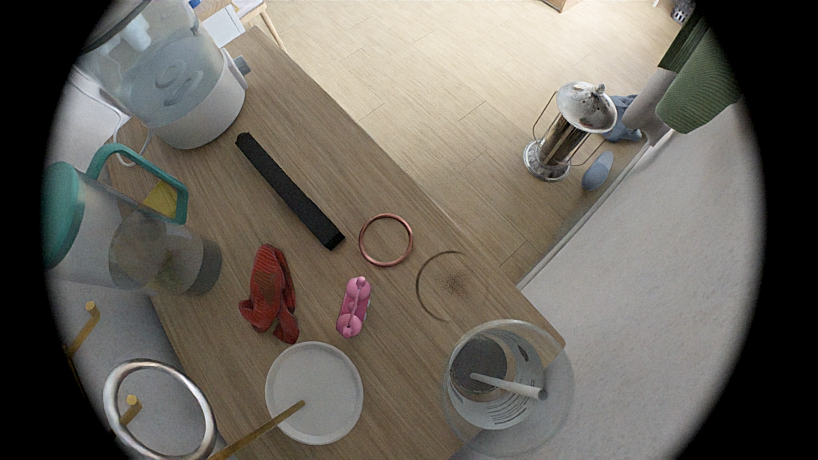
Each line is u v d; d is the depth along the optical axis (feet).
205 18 2.187
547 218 3.872
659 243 1.264
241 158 1.436
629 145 4.163
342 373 1.078
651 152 3.338
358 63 4.946
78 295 0.879
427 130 4.411
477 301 1.155
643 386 0.645
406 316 1.153
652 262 1.183
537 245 3.765
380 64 4.906
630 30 5.030
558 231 3.806
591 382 0.863
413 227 1.268
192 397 1.109
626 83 4.563
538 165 4.012
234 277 1.240
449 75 4.742
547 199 3.957
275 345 1.140
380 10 5.410
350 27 5.286
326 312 1.174
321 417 1.027
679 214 1.292
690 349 0.596
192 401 1.091
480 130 4.363
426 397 1.052
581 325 1.303
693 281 0.801
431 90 4.656
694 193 1.296
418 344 1.116
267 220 1.317
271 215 1.324
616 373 0.793
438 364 1.088
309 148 1.426
